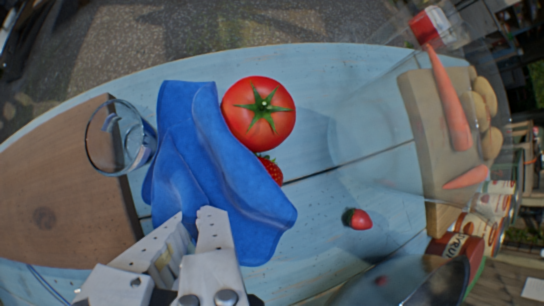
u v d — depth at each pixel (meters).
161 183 0.130
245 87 0.132
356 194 0.197
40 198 0.094
